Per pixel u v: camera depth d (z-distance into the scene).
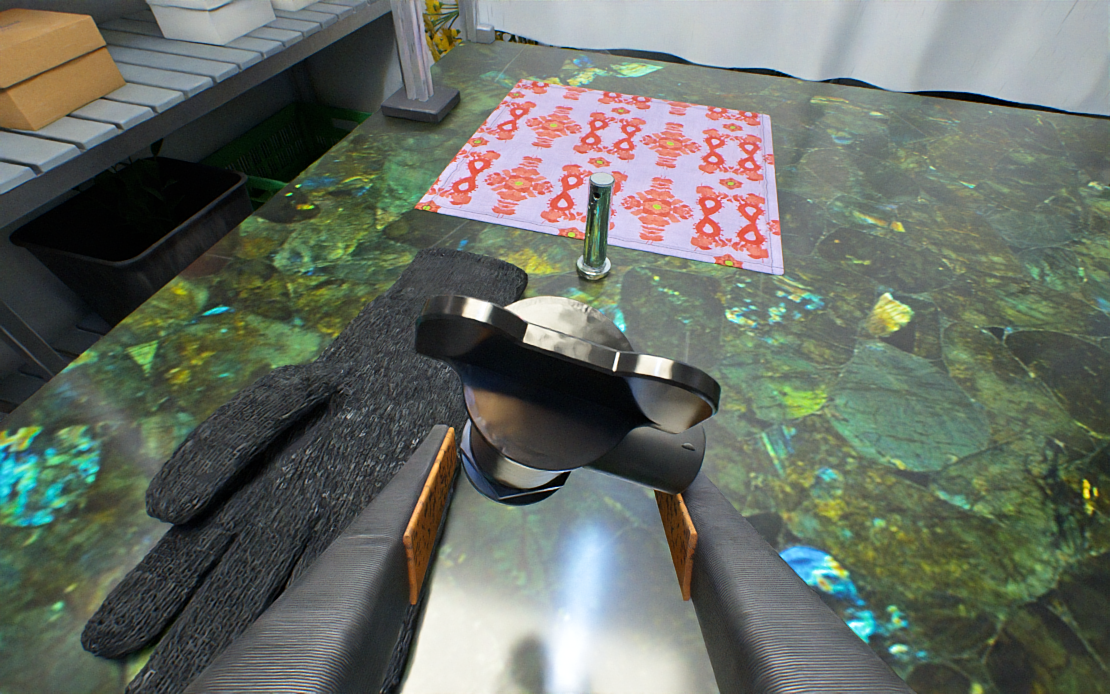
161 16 0.933
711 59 0.645
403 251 0.367
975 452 0.271
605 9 0.642
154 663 0.181
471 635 0.203
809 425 0.279
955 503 0.251
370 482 0.228
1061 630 0.213
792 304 0.346
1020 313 0.349
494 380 0.069
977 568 0.230
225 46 0.952
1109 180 0.484
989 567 0.230
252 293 0.331
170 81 0.831
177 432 0.260
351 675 0.060
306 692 0.055
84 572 0.213
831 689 0.056
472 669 0.195
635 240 0.387
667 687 0.194
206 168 1.052
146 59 0.889
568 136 0.499
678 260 0.373
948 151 0.512
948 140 0.529
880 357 0.316
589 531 0.234
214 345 0.300
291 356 0.297
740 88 0.602
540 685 0.193
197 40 0.951
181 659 0.183
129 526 0.227
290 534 0.215
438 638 0.202
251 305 0.324
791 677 0.057
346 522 0.219
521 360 0.063
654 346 0.314
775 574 0.072
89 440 0.255
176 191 1.115
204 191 1.095
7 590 0.207
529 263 0.364
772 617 0.065
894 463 0.265
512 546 0.228
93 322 1.082
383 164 0.449
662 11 0.644
